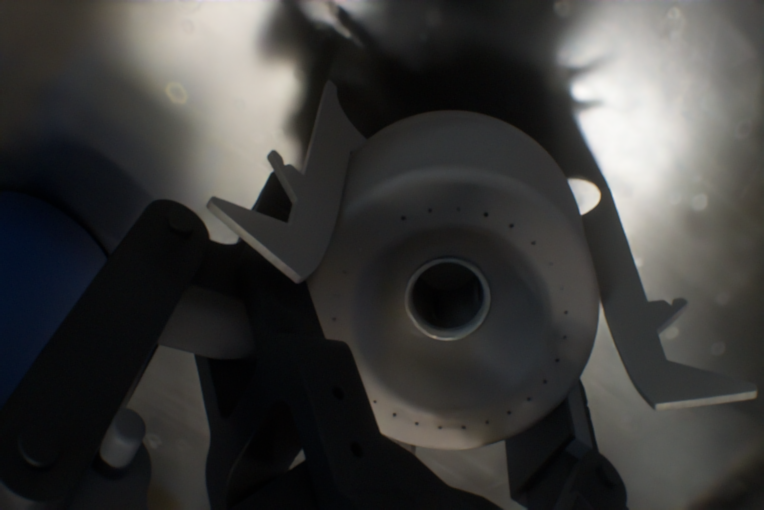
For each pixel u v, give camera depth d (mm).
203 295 127
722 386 130
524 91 177
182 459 248
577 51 172
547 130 182
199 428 240
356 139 170
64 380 92
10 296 171
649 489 239
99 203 201
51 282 183
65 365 93
